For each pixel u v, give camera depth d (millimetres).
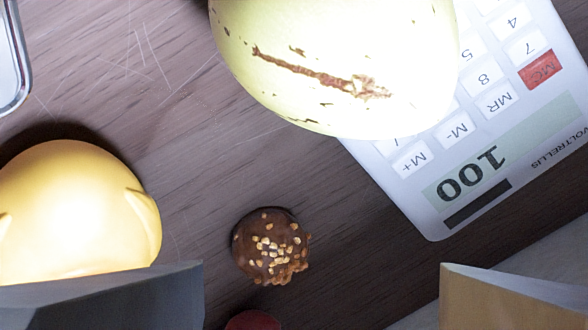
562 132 522
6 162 442
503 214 582
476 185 525
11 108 380
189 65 443
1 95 375
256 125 477
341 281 570
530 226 597
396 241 564
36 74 419
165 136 463
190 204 495
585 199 599
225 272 533
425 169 507
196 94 454
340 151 506
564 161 570
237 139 479
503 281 159
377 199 538
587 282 592
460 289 172
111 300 144
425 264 586
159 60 436
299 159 500
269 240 498
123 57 429
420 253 578
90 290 141
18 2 396
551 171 572
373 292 586
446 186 519
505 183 531
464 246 588
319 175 512
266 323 538
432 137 496
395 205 545
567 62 494
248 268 507
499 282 157
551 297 137
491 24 462
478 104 489
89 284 148
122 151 460
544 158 529
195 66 444
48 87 425
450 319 178
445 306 184
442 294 189
